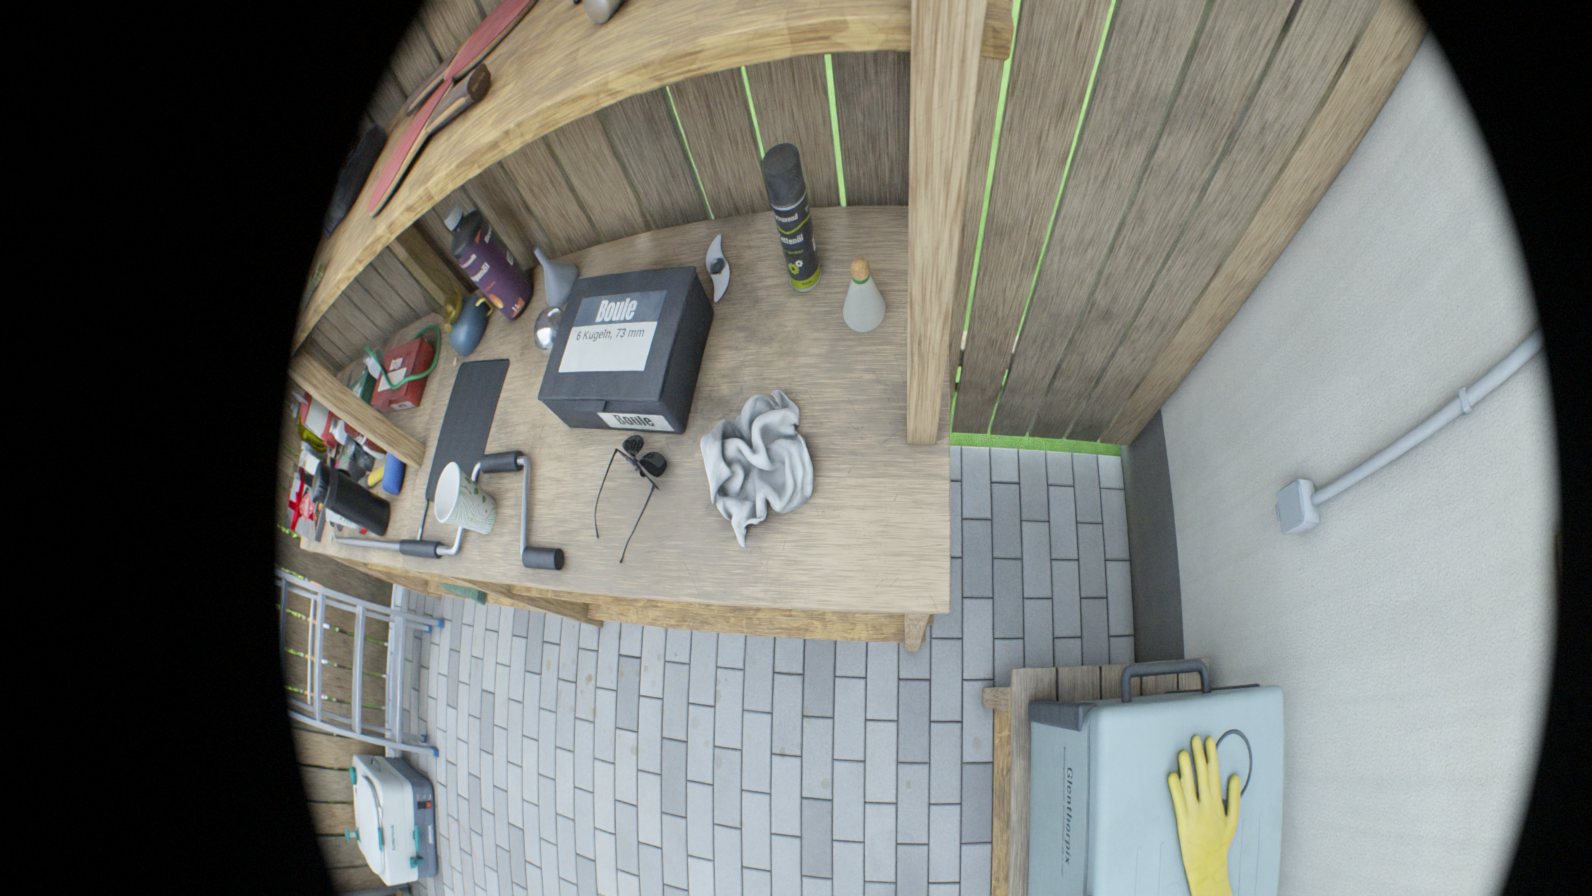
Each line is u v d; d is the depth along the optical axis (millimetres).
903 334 659
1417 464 408
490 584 842
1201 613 1052
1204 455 1045
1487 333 241
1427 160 279
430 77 211
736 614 938
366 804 780
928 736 1359
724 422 573
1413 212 339
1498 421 241
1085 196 690
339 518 491
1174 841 541
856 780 1326
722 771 1312
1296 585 706
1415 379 398
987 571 1464
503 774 1241
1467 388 288
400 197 186
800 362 646
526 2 231
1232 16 359
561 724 1303
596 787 1270
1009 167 661
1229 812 535
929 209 299
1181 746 568
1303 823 611
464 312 601
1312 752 619
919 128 244
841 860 1274
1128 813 550
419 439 612
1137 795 555
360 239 183
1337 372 577
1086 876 579
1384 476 481
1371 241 446
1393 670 448
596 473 605
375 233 180
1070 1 414
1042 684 957
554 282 635
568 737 1297
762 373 641
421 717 1238
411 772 1121
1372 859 423
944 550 597
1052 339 1046
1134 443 1454
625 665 1362
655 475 576
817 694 1373
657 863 1235
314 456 547
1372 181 411
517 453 586
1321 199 545
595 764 1286
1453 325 306
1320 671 623
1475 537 295
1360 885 435
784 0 197
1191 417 1101
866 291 613
